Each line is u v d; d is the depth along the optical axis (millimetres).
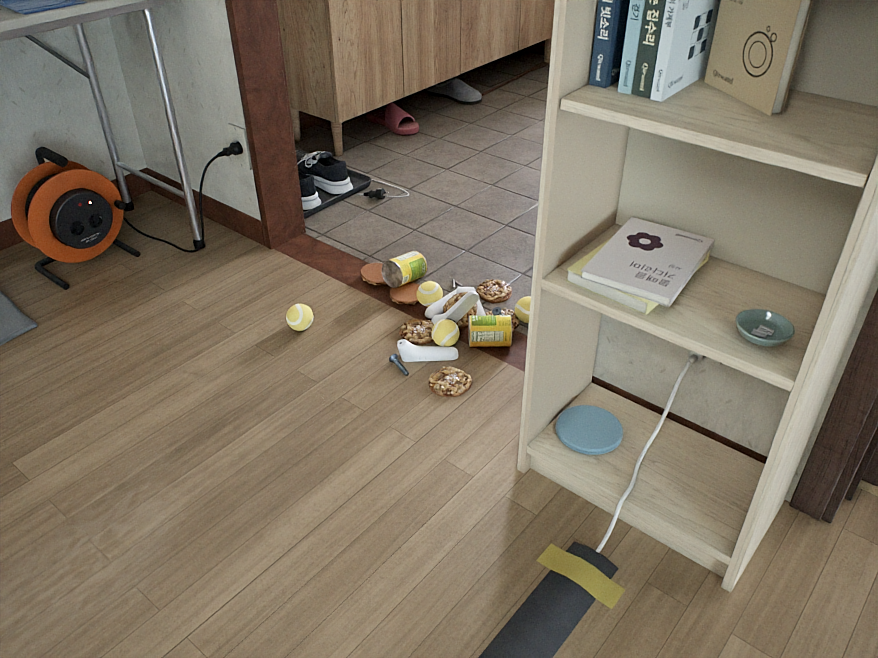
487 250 2188
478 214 2370
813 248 1150
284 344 1832
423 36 2763
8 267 2134
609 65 1054
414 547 1345
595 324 1479
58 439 1574
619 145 1252
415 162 2693
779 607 1242
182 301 1987
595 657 1174
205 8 1886
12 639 1207
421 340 1819
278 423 1607
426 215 2366
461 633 1209
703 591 1267
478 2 2935
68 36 2140
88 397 1681
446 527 1380
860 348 1182
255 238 2234
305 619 1232
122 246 2197
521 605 1247
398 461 1515
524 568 1307
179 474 1491
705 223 1249
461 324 1857
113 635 1211
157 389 1701
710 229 1248
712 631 1208
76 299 1999
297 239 2250
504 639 1194
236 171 2143
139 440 1569
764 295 1170
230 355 1799
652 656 1174
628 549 1337
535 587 1276
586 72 1072
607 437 1436
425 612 1240
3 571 1312
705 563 1300
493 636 1204
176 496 1446
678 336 1091
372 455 1529
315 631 1214
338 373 1741
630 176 1299
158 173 2451
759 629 1210
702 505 1318
